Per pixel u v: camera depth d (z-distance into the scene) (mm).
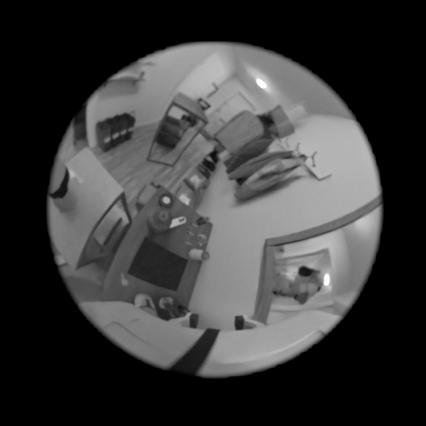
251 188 439
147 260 270
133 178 918
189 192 885
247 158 699
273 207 367
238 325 50
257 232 359
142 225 309
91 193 158
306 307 70
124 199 336
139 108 647
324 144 225
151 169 1147
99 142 409
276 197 382
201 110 885
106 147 533
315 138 295
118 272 172
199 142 2362
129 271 202
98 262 358
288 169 313
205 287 345
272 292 168
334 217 137
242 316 63
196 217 529
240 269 306
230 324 160
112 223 463
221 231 531
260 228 359
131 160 913
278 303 132
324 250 124
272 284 182
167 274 303
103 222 400
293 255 195
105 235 390
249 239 367
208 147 2641
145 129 1133
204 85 1030
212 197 947
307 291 99
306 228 211
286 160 307
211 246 510
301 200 272
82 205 118
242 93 1439
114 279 147
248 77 694
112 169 685
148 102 669
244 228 424
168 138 1457
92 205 159
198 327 192
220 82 1100
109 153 630
